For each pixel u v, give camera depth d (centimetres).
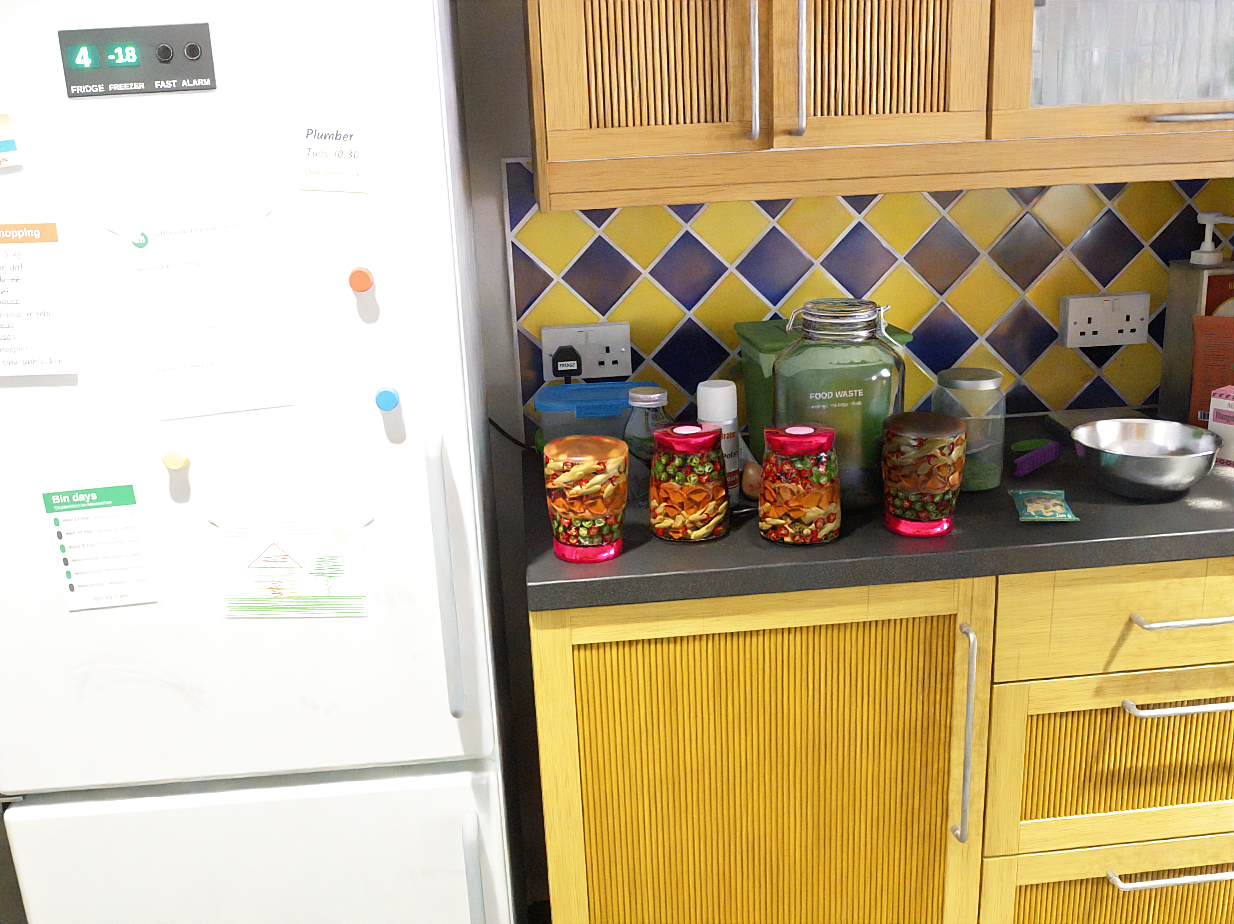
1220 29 177.9
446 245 125.0
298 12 117.1
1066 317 201.0
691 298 197.4
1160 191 199.0
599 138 151.0
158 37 116.4
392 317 126.3
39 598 131.7
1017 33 151.6
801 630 150.6
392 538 133.2
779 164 156.2
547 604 144.7
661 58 149.4
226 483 129.8
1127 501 162.0
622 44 148.7
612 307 196.9
